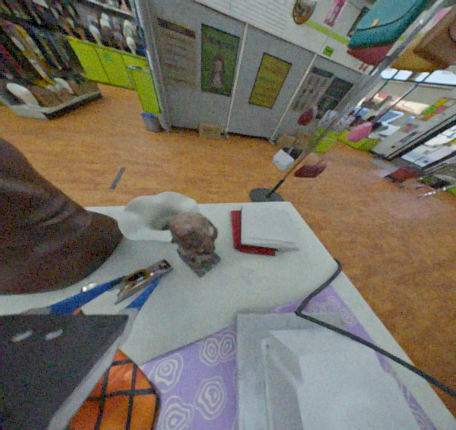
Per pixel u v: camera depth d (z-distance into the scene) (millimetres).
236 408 149
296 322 209
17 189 74
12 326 75
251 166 2155
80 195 1125
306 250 327
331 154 3656
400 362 144
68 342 69
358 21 4107
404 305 1030
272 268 277
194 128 2712
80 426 112
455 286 1268
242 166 2091
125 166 1510
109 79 3841
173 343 176
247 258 281
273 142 3331
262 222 295
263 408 147
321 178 2390
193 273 240
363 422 105
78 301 125
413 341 869
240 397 149
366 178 2877
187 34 1613
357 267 1189
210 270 249
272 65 2003
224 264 262
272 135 3115
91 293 139
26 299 177
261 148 2846
